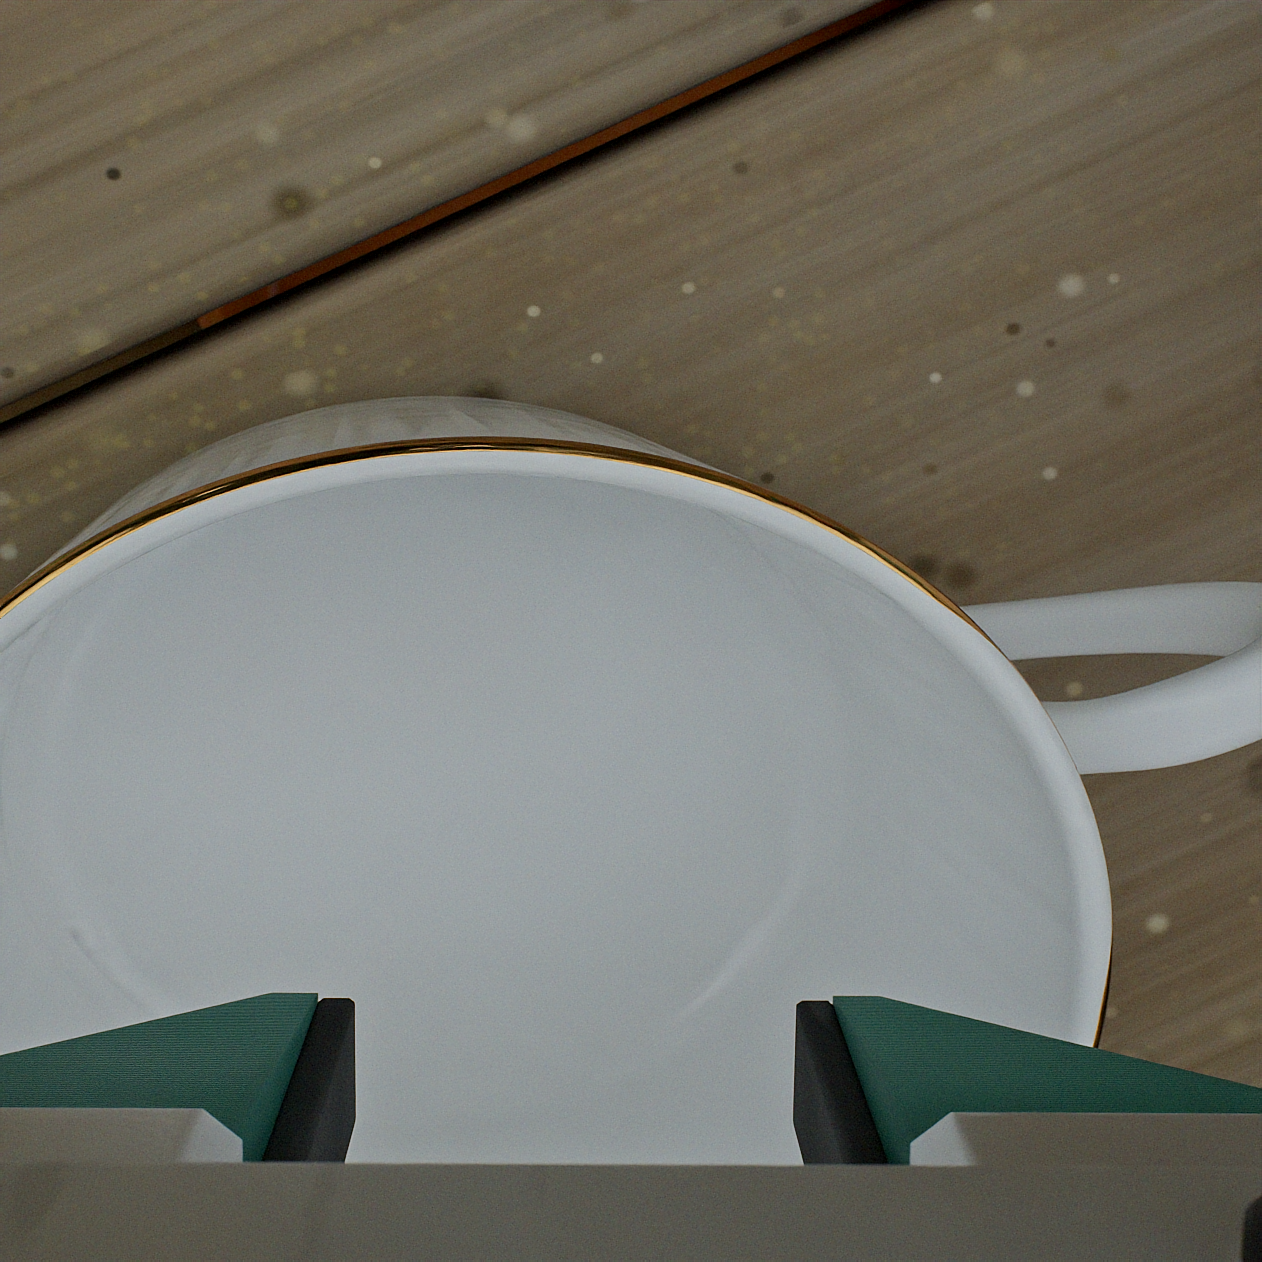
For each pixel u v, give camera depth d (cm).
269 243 20.5
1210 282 21.5
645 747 21.6
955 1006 18.7
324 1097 11.5
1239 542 22.2
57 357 20.6
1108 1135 9.1
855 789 21.6
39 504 20.8
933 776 19.3
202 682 21.0
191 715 21.1
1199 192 21.3
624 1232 7.0
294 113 20.2
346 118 20.3
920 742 19.3
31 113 20.0
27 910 20.8
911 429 21.6
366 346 20.8
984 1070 11.1
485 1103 22.2
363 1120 21.9
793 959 21.9
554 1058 22.3
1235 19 20.9
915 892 19.9
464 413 17.9
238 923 21.6
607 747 21.6
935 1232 7.0
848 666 20.8
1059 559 22.1
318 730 21.2
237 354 20.7
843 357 21.3
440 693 21.3
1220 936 23.3
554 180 20.9
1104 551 22.1
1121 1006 23.4
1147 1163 8.8
